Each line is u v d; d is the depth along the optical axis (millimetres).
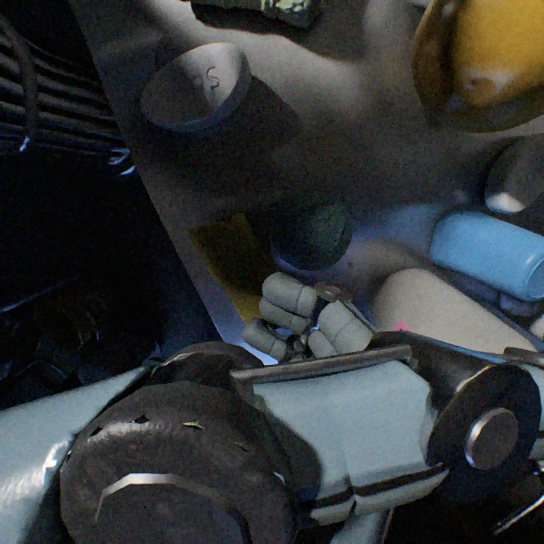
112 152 678
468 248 169
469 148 170
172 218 215
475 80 94
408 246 218
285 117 170
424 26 99
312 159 185
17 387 1575
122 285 1194
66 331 1035
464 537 418
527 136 153
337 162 185
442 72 104
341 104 163
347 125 171
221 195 203
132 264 1234
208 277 246
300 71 153
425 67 111
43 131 403
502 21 73
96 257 1221
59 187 1023
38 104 373
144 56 147
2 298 1435
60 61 382
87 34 136
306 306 81
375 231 213
